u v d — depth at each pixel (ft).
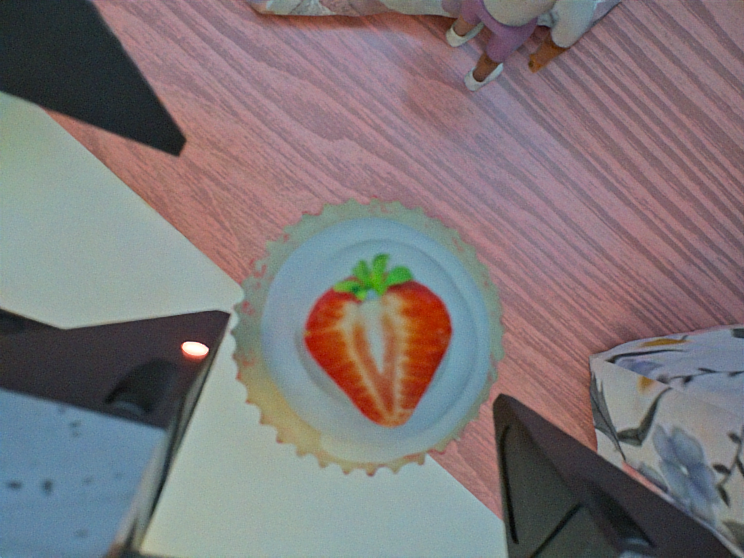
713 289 0.943
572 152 0.912
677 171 0.929
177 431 0.336
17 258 0.855
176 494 0.891
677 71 0.921
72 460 0.241
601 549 0.324
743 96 0.933
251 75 0.864
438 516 0.929
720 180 0.936
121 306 0.871
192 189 0.864
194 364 0.359
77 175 0.857
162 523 0.891
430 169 0.894
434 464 0.924
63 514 0.222
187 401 0.334
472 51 0.891
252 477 0.900
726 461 0.591
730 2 0.924
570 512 0.364
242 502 0.900
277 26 0.864
